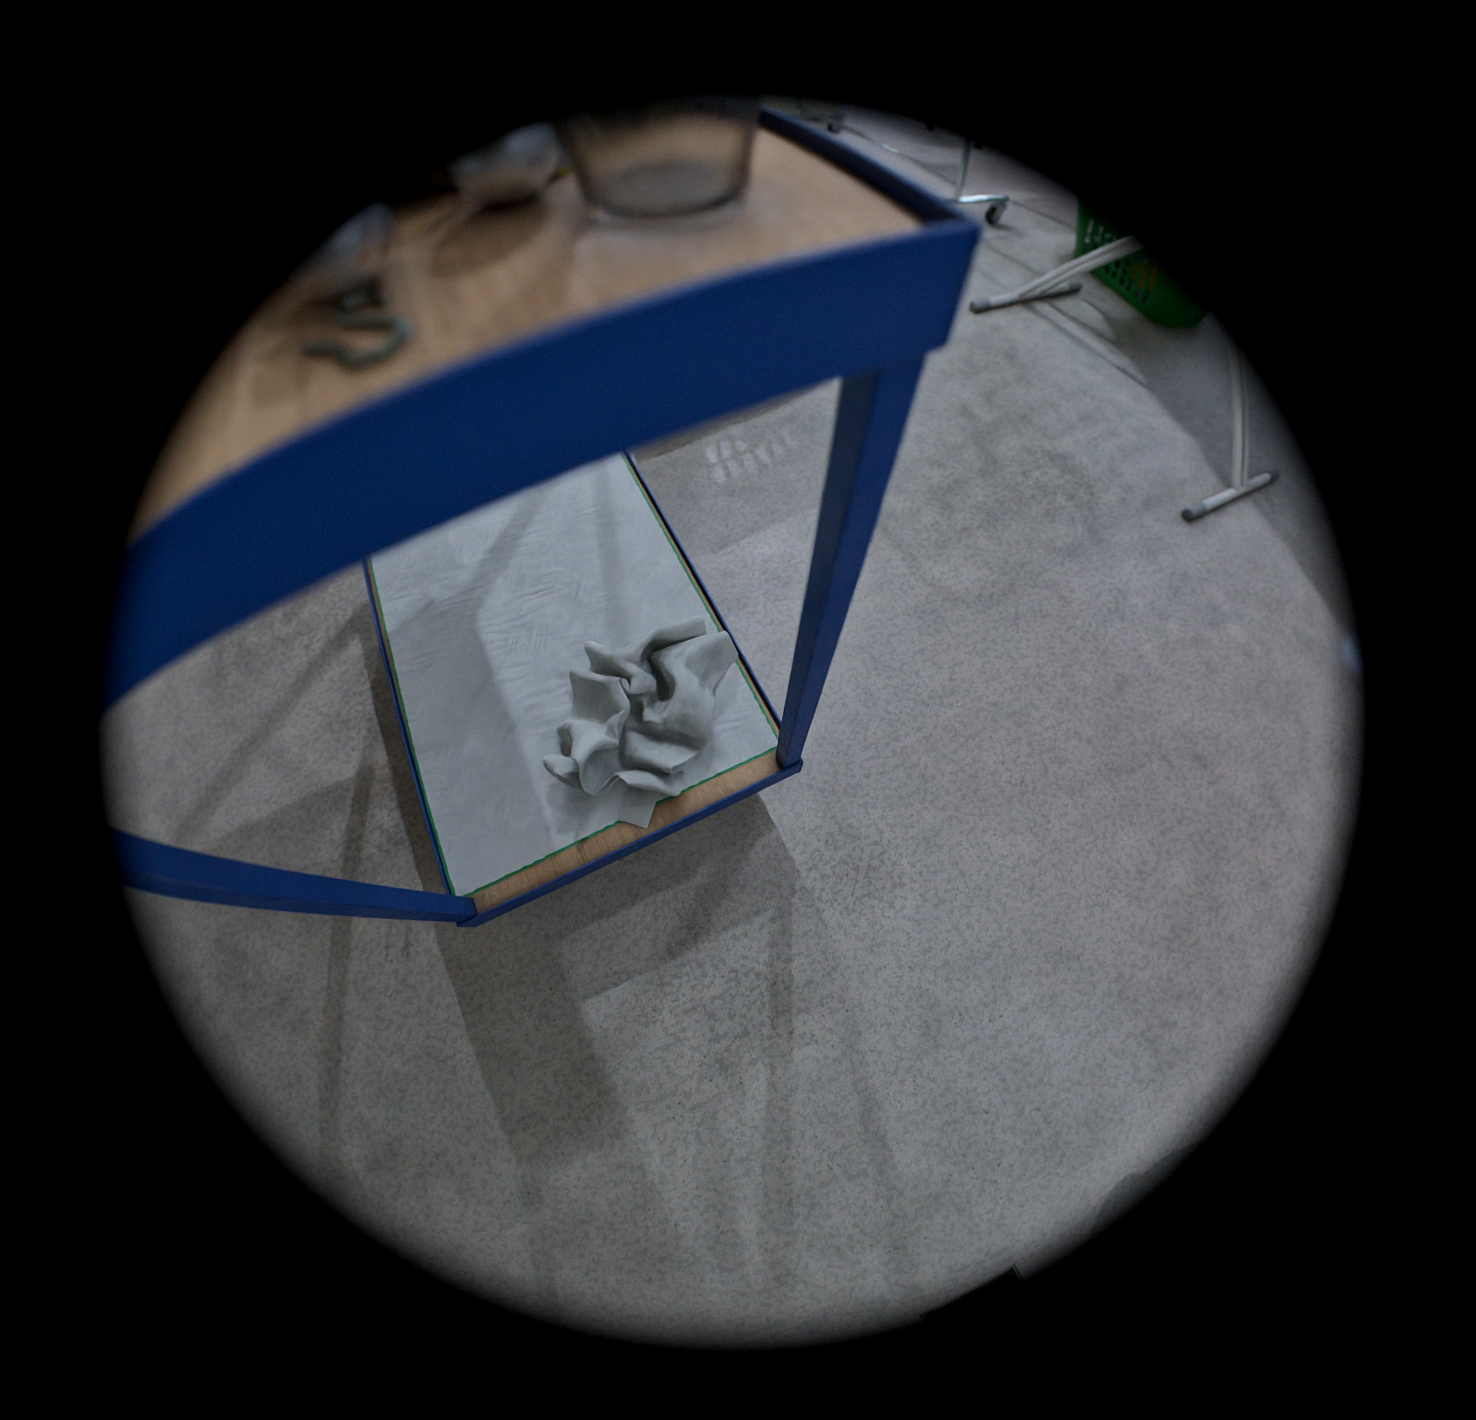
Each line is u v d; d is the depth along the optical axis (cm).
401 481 15.2
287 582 16.0
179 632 15.1
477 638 83.1
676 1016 79.6
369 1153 72.2
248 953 83.0
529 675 80.6
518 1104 75.4
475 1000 80.7
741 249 16.4
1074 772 91.2
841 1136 73.1
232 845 89.8
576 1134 73.9
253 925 84.7
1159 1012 76.9
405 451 14.4
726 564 107.8
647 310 14.1
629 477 93.8
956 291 17.7
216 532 13.3
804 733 62.7
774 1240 68.2
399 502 15.7
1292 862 83.7
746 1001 80.2
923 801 90.2
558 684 80.0
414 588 86.9
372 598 86.0
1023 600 103.5
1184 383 128.0
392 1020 79.6
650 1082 76.4
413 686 80.5
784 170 18.8
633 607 84.3
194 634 15.5
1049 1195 68.4
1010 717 95.0
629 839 71.8
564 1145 73.3
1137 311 140.2
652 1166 72.2
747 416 122.4
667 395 16.9
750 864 87.3
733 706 78.1
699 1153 72.8
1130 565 106.2
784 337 16.8
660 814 72.9
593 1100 75.6
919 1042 77.4
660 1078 76.6
